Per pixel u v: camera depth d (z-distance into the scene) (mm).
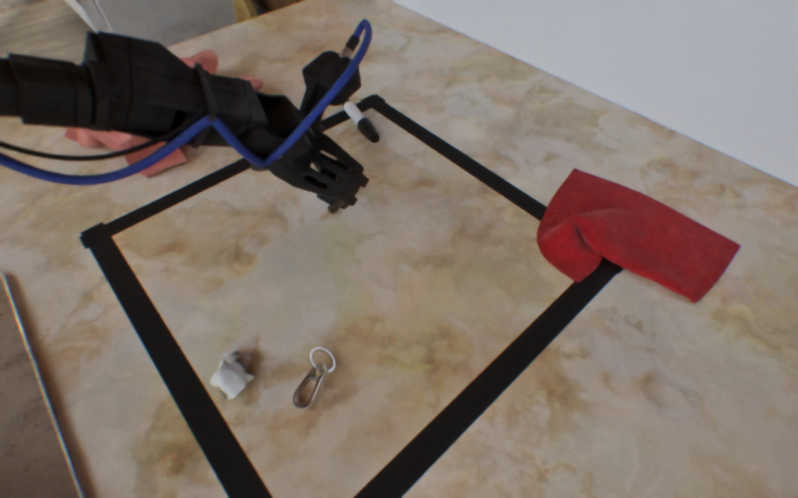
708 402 412
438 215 571
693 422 400
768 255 523
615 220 536
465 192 599
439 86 773
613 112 716
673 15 599
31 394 415
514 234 549
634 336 456
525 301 485
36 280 512
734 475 372
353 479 373
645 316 471
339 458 384
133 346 456
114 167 641
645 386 422
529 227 556
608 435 394
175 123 336
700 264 511
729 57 576
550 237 527
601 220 521
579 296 488
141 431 401
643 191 596
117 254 535
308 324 470
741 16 543
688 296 480
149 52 309
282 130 385
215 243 545
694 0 571
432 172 626
